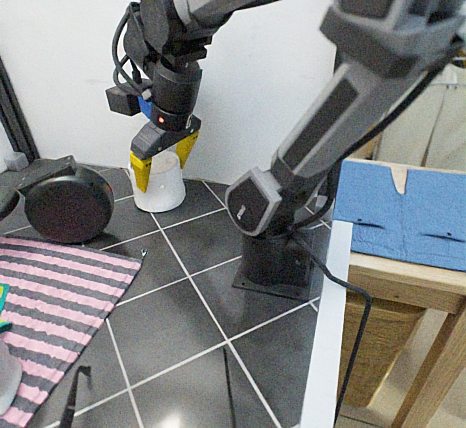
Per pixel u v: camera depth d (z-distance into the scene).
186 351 0.419
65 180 0.496
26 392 0.382
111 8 0.556
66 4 0.575
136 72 0.535
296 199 0.422
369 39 0.224
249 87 0.566
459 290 0.714
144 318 0.456
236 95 0.577
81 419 0.364
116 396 0.381
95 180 0.521
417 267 0.746
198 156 0.673
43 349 0.421
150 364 0.408
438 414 1.231
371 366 1.073
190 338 0.432
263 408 0.368
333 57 0.506
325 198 0.595
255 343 0.425
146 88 0.534
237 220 0.430
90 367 0.404
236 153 0.638
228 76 0.562
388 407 1.252
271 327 0.441
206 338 0.431
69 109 0.692
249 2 0.376
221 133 0.625
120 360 0.412
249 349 0.419
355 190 0.954
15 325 0.447
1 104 0.684
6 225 0.605
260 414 0.364
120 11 0.555
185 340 0.430
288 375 0.394
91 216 0.531
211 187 0.677
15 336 0.435
